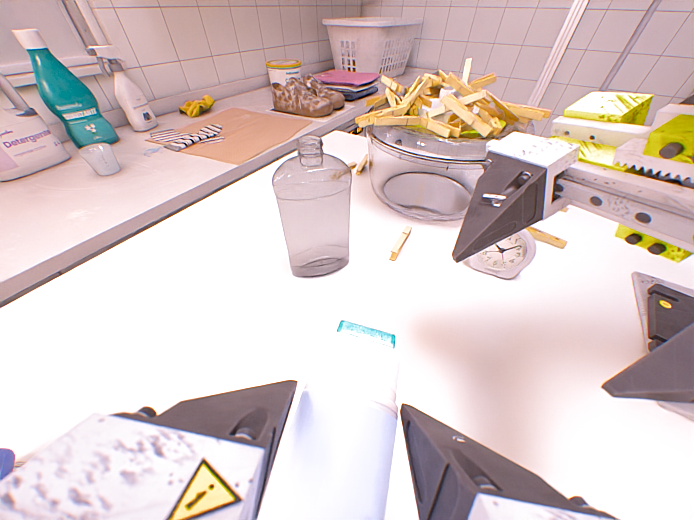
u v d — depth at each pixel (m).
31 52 0.593
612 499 0.204
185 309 0.333
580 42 1.270
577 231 0.449
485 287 0.360
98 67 0.782
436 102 0.439
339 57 1.338
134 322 0.319
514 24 1.356
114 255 0.404
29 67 0.705
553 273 0.378
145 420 0.063
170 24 0.900
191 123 0.902
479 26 1.434
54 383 0.267
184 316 0.325
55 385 0.265
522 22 1.336
